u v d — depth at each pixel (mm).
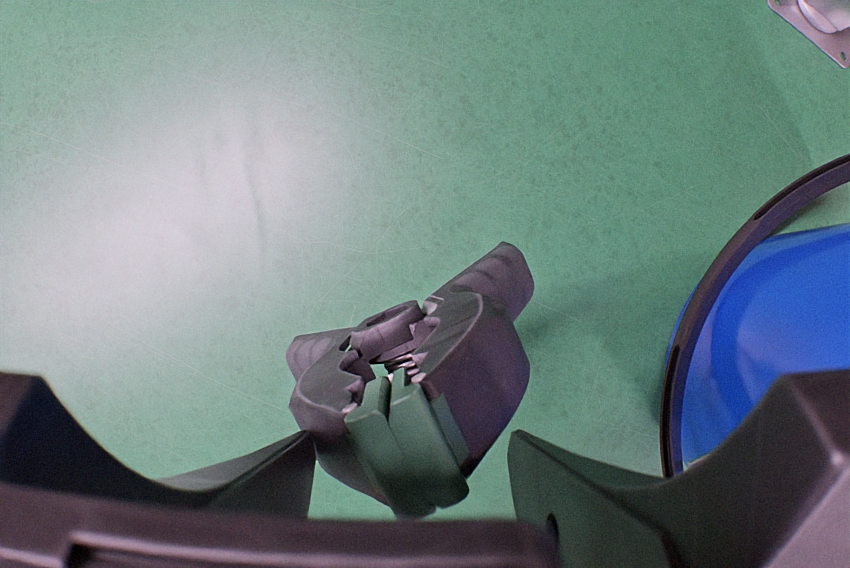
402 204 390
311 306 389
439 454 115
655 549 63
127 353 383
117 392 383
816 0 378
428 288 393
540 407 401
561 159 395
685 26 397
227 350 387
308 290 389
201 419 388
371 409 115
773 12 401
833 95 407
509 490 403
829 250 272
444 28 387
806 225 409
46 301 377
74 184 376
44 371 379
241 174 383
